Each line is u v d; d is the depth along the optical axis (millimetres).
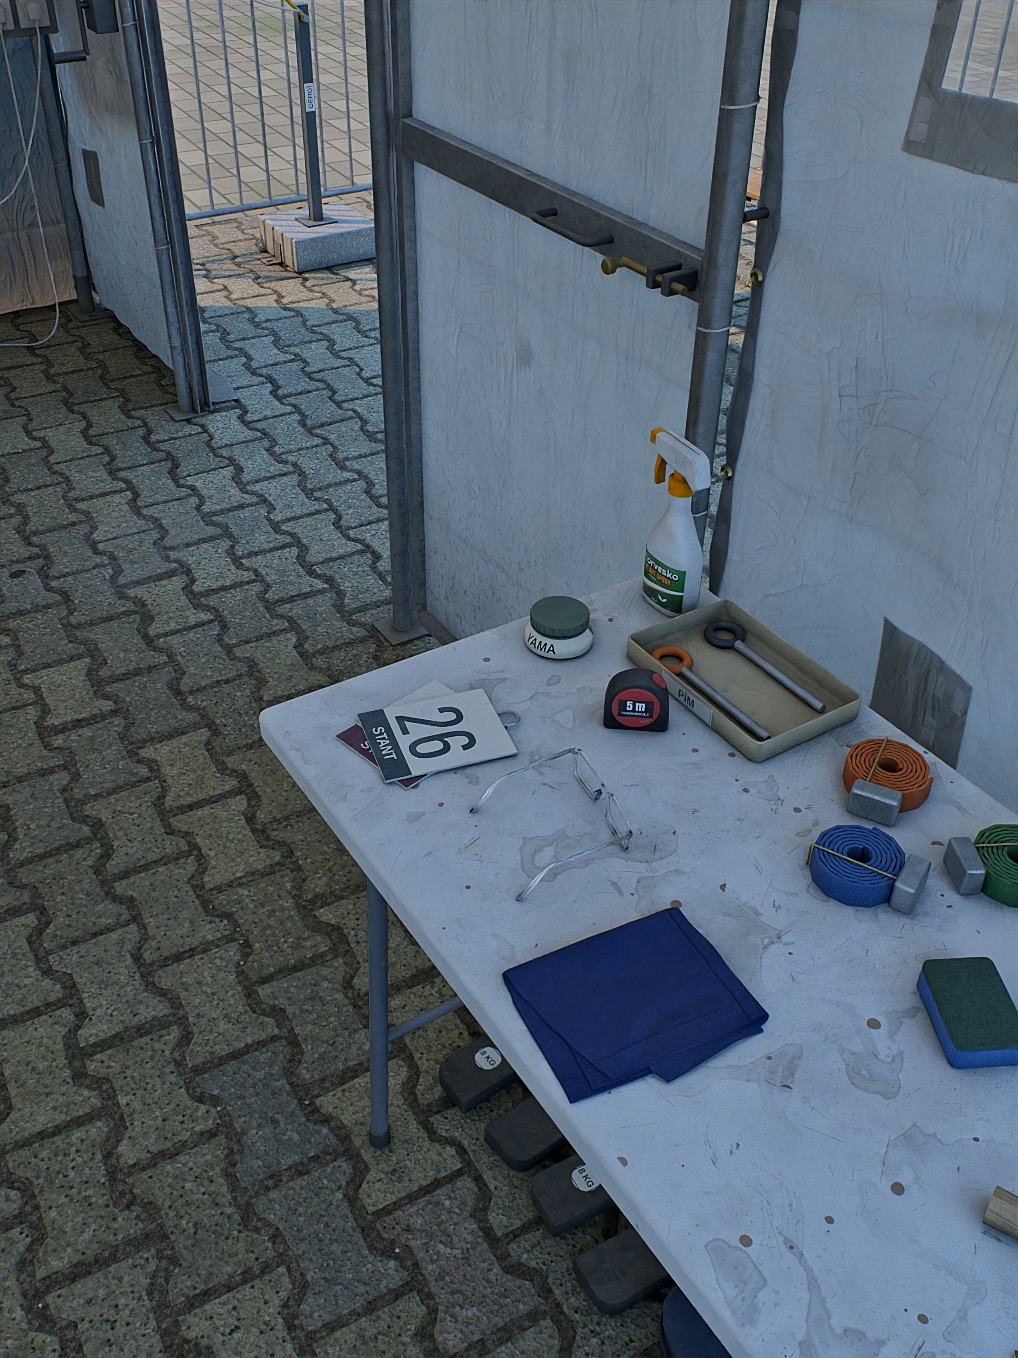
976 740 1570
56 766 2518
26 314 4328
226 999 2072
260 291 4526
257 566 3101
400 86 2185
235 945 2162
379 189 2304
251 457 3542
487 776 1394
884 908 1250
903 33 1346
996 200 1319
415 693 1502
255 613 2943
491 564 2518
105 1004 2061
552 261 2013
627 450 2008
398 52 2153
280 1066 1973
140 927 2191
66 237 4248
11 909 2222
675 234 1751
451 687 1518
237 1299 1686
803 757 1427
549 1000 1147
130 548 3158
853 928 1229
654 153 1734
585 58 1794
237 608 2958
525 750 1429
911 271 1429
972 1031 1096
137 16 3143
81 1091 1932
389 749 1415
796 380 1635
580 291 1979
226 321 4306
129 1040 2009
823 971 1186
